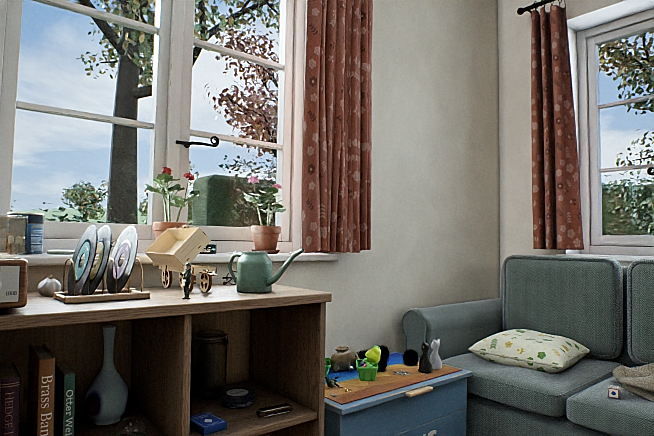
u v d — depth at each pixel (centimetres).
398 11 219.4
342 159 184.0
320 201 179.0
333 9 184.1
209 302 108.6
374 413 144.8
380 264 206.9
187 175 157.4
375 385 155.9
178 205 153.6
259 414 124.5
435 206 233.0
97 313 93.0
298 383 137.7
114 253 118.1
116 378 119.8
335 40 185.1
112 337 120.8
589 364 189.8
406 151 220.1
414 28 226.5
